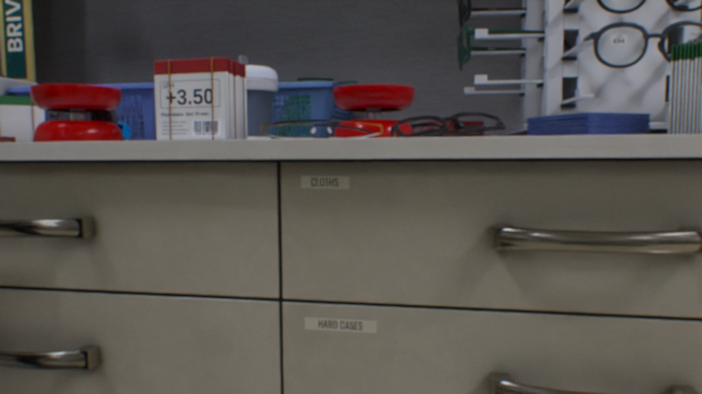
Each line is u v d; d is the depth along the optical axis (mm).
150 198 659
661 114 775
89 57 1322
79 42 1324
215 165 640
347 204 614
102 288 682
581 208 567
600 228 565
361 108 836
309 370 638
